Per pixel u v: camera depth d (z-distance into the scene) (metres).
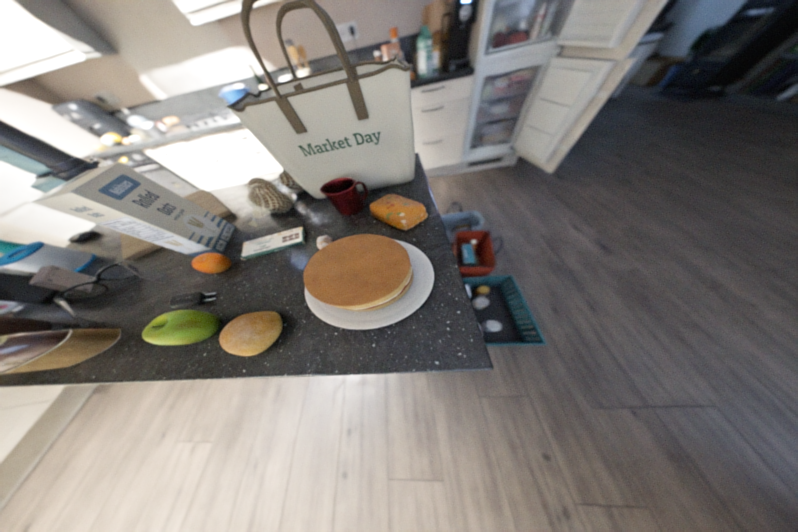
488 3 0.971
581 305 1.029
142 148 1.564
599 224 1.332
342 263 0.260
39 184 0.345
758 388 0.740
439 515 0.680
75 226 1.512
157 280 0.417
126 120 1.718
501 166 1.975
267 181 0.524
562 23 1.102
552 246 1.285
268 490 0.790
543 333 0.977
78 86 1.492
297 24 1.262
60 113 1.460
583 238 1.284
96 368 0.306
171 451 0.929
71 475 0.936
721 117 1.869
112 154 1.582
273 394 1.009
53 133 1.484
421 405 0.879
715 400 0.740
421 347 0.245
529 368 0.897
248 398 1.017
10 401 0.932
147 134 1.503
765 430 0.677
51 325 0.352
